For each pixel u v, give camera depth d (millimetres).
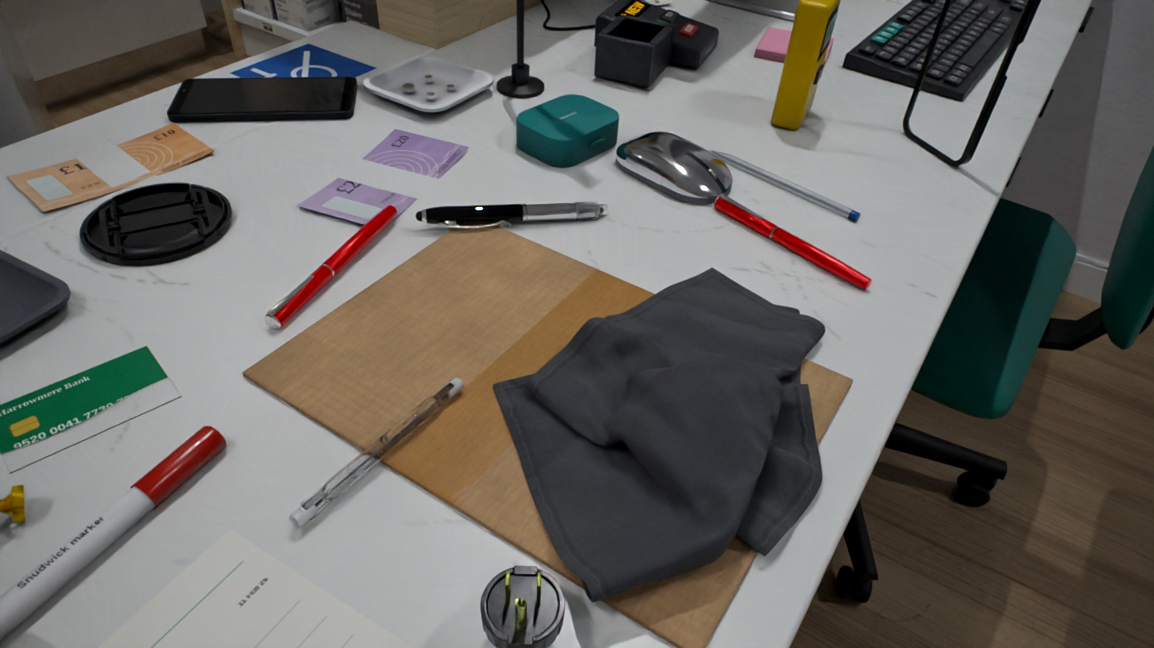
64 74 2216
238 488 386
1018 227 1090
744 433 375
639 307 502
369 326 477
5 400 422
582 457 404
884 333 503
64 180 588
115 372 440
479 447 409
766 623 346
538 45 839
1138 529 1301
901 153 693
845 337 498
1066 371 1592
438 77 758
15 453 395
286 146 646
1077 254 1749
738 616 348
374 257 536
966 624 1154
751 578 363
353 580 352
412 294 502
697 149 627
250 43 2525
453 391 429
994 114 765
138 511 362
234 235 547
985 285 979
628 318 491
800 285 537
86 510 372
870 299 529
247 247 537
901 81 806
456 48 821
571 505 379
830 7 640
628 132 696
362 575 354
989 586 1205
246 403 429
